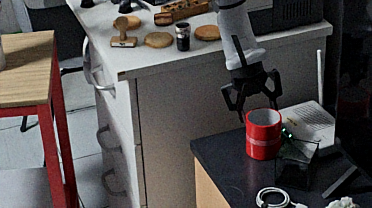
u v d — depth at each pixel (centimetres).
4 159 278.6
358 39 153.3
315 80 199.9
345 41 158.4
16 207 215.9
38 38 210.8
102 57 186.8
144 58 181.3
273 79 177.9
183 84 185.8
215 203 182.1
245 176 174.9
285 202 164.6
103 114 217.0
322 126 184.3
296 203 166.2
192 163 198.8
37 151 282.1
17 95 185.9
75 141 286.6
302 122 186.1
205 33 187.8
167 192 200.6
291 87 198.2
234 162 179.5
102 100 213.8
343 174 167.4
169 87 184.8
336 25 197.2
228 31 170.4
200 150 184.1
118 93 192.5
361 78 155.7
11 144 286.5
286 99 199.5
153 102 185.3
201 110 191.5
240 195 169.3
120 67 178.2
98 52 204.1
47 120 187.4
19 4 227.0
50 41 208.9
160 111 187.3
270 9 185.7
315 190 169.6
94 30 194.7
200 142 186.8
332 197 167.3
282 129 186.7
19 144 286.3
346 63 160.1
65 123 227.6
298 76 197.2
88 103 304.6
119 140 204.5
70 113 302.8
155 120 188.1
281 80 195.9
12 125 297.3
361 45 152.7
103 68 202.7
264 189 168.8
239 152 182.7
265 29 188.1
